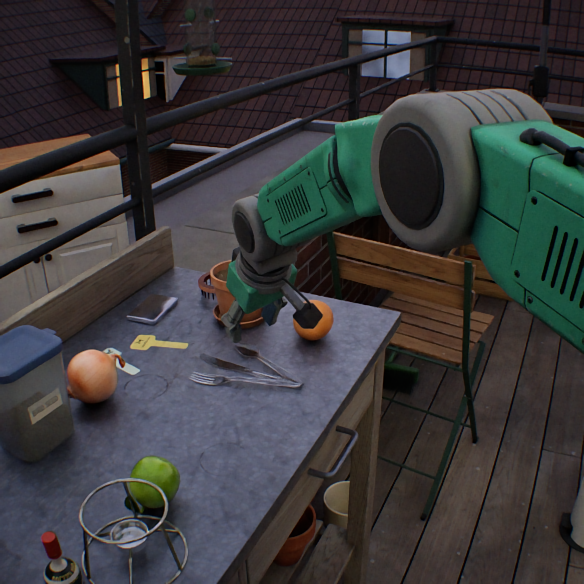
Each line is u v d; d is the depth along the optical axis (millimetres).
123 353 1050
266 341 1084
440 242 385
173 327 1127
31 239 2489
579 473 2030
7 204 2383
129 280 1224
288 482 783
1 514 715
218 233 1799
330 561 1359
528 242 331
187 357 1040
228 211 1962
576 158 307
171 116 1565
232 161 5341
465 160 353
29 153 2723
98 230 2624
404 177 394
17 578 630
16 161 2605
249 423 887
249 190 2148
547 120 386
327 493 1799
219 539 696
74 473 788
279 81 2061
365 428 1243
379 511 1897
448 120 357
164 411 910
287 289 779
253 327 1126
